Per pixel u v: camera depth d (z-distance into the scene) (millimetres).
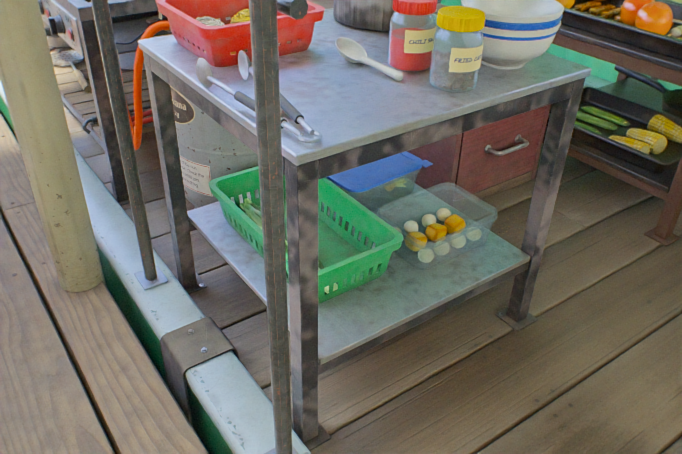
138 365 1137
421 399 1082
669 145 1628
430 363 1153
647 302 1309
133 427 1024
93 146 1861
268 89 584
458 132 861
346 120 790
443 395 1091
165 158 1141
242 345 1184
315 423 990
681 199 1436
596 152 1594
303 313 848
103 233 1398
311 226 780
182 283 1306
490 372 1138
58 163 1152
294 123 780
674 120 1678
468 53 841
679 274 1391
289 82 896
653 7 1427
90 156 1813
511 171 1653
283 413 834
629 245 1481
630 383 1122
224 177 1210
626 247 1474
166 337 1121
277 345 764
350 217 1155
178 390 1126
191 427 1028
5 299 1282
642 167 1519
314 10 976
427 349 1183
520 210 1602
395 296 1047
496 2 1001
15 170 1736
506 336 1216
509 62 935
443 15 830
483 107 860
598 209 1614
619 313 1279
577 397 1093
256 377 1117
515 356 1172
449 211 1223
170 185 1173
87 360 1145
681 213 1604
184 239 1250
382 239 1089
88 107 1686
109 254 1340
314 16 972
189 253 1273
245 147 1299
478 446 1007
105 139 1493
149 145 1873
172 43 1034
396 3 898
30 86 1064
